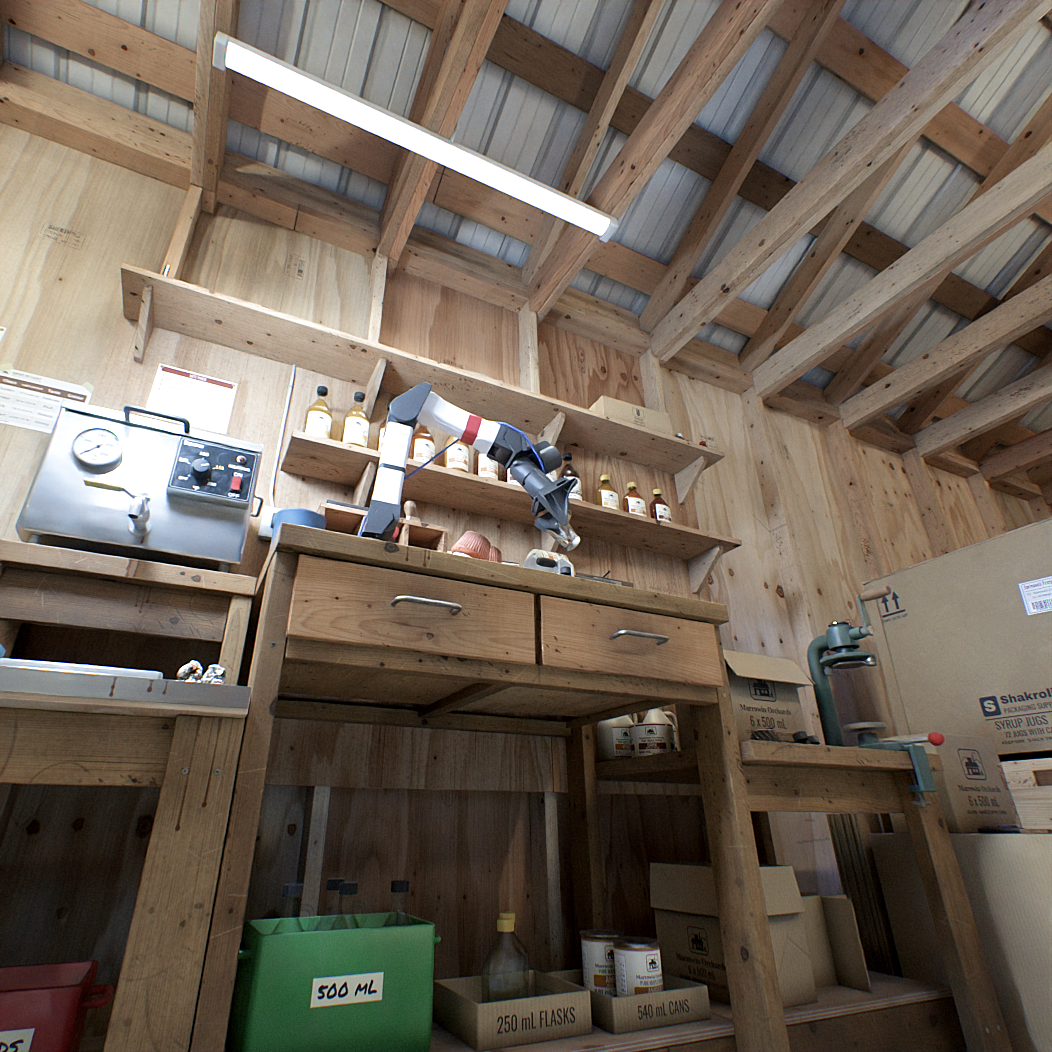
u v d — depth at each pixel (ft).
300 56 6.912
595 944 4.125
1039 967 4.319
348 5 6.687
